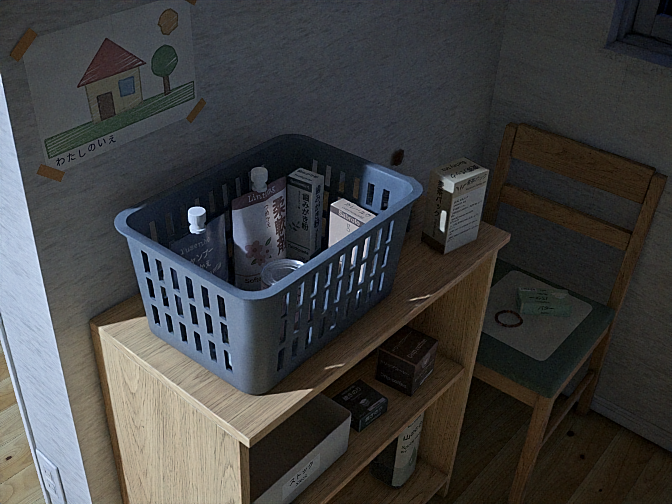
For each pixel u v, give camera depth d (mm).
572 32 1778
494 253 1494
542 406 1687
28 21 921
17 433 2024
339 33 1397
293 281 975
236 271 1238
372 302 1240
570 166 1875
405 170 1793
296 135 1318
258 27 1231
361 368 1655
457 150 1960
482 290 1549
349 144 1569
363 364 1666
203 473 1157
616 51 1704
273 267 1149
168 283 1061
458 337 1650
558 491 1953
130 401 1225
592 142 1861
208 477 1151
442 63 1726
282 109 1361
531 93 1915
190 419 1107
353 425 1506
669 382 1997
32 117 980
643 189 1781
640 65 1677
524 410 2185
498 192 2011
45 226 1066
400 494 1818
